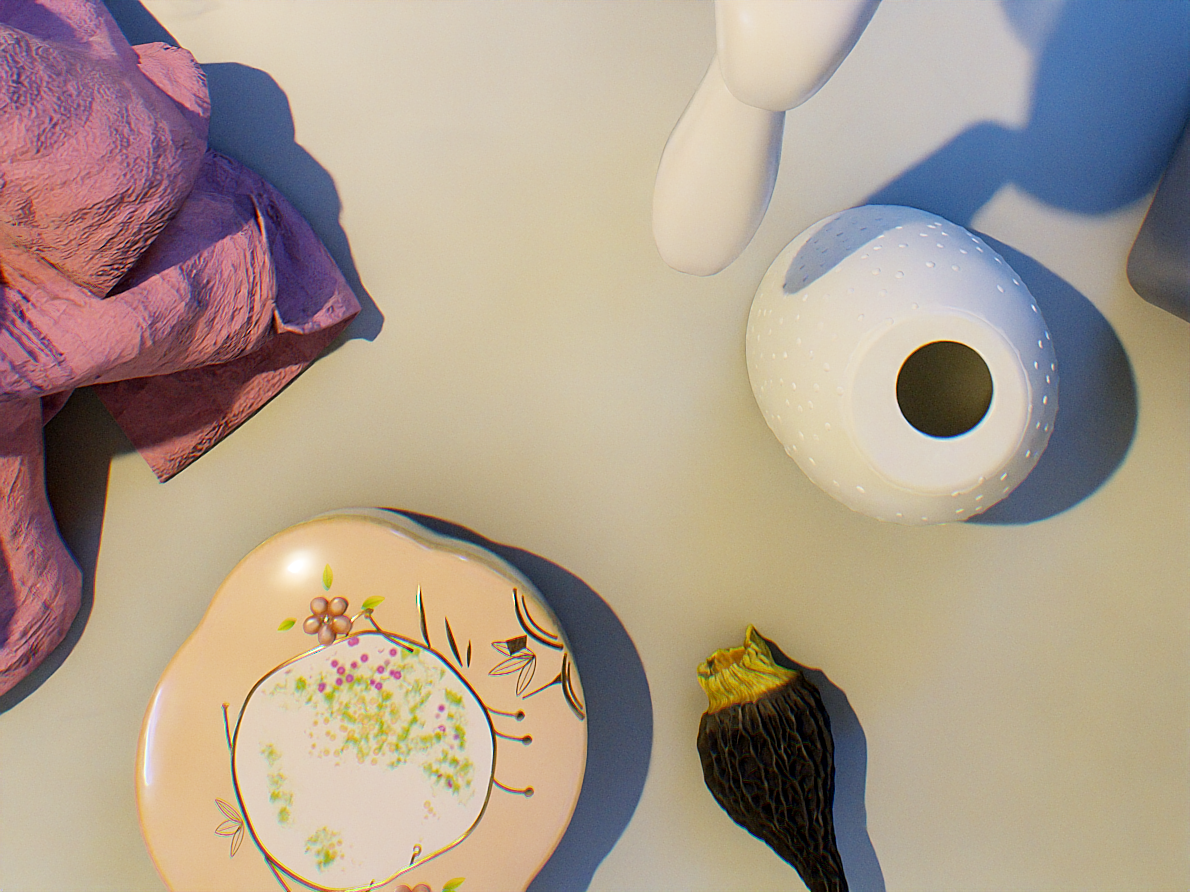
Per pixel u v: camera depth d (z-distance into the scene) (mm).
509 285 409
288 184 410
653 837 396
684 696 400
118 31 388
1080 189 418
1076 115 421
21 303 345
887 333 336
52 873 389
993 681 403
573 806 364
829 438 341
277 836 353
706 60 418
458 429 405
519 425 405
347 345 406
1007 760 401
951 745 401
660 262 412
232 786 354
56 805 390
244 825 354
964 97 420
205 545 399
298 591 362
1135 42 424
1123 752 403
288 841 353
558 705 364
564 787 362
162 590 397
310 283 396
